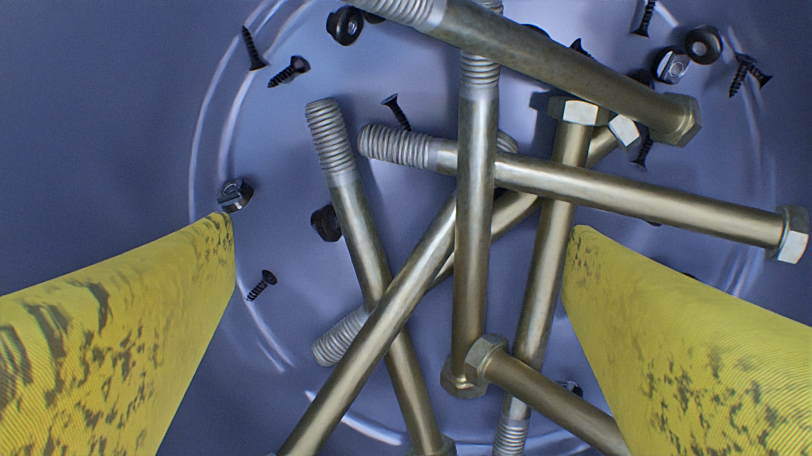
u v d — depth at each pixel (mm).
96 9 158
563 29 226
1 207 154
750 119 230
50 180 170
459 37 156
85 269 64
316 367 262
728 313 58
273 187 242
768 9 203
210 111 232
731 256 246
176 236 79
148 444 63
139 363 60
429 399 246
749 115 230
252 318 256
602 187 201
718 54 211
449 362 252
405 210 244
